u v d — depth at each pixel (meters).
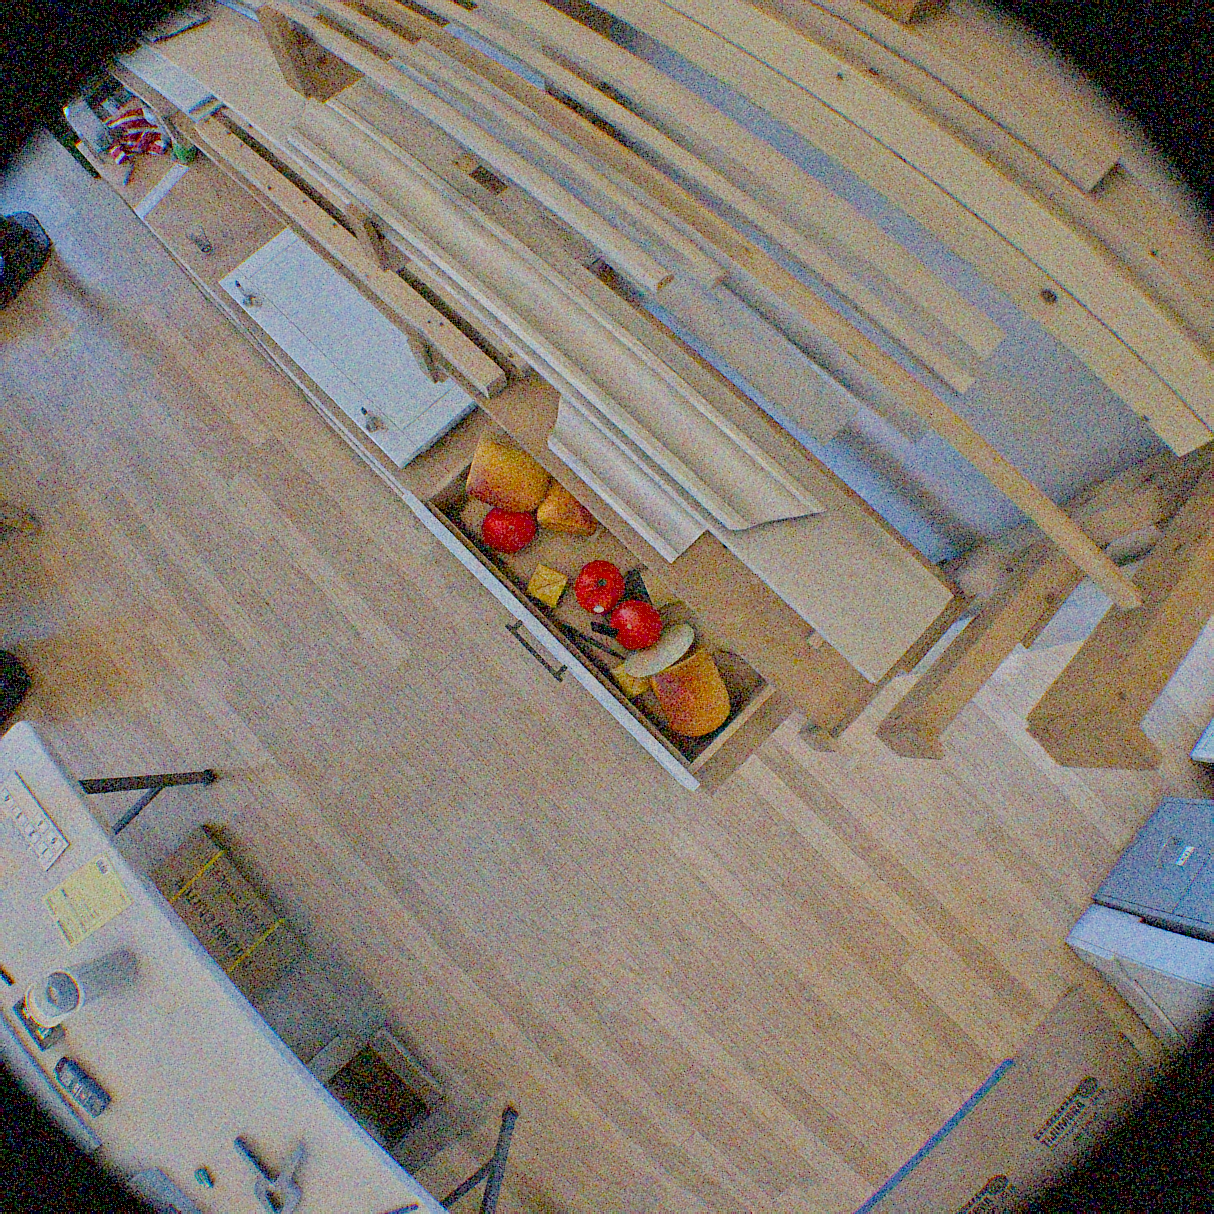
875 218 0.702
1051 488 0.796
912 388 0.407
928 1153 1.848
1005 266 0.421
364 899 2.024
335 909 2.018
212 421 2.337
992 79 0.344
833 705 0.903
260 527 2.257
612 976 1.976
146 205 1.551
